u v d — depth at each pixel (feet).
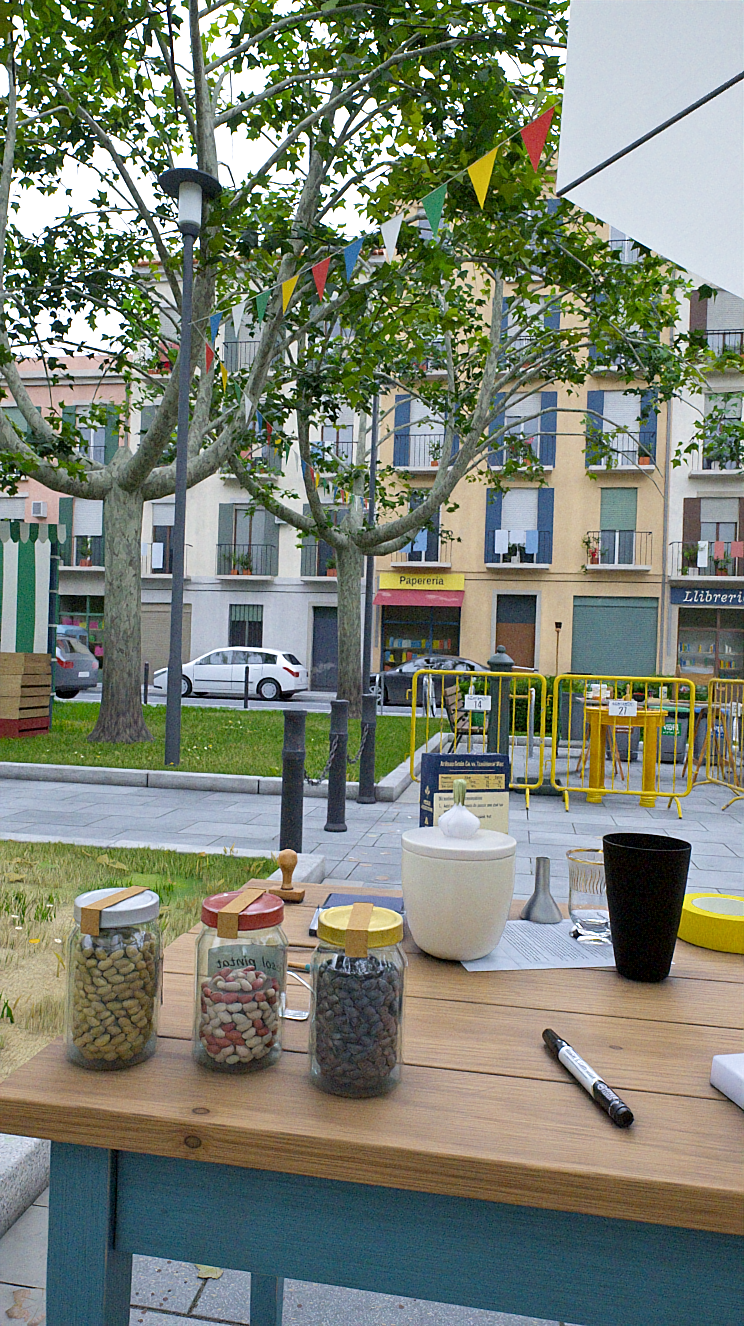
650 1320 1.944
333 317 36.989
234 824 18.154
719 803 23.237
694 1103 2.134
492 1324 4.632
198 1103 2.057
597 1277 1.964
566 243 30.457
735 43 5.213
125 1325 2.258
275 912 2.259
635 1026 2.583
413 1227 2.036
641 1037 2.507
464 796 3.186
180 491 24.244
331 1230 2.069
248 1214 2.105
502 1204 2.001
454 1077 2.228
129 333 38.302
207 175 23.769
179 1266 4.992
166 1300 4.727
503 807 3.576
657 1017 2.655
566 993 2.826
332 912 2.253
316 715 47.226
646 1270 1.946
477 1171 1.867
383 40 21.604
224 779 22.423
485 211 28.957
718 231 6.669
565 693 33.497
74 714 41.472
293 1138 1.937
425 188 29.480
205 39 37.883
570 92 5.152
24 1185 5.403
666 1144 1.946
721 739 32.286
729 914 3.582
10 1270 4.903
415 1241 2.035
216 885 11.666
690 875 14.950
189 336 24.320
